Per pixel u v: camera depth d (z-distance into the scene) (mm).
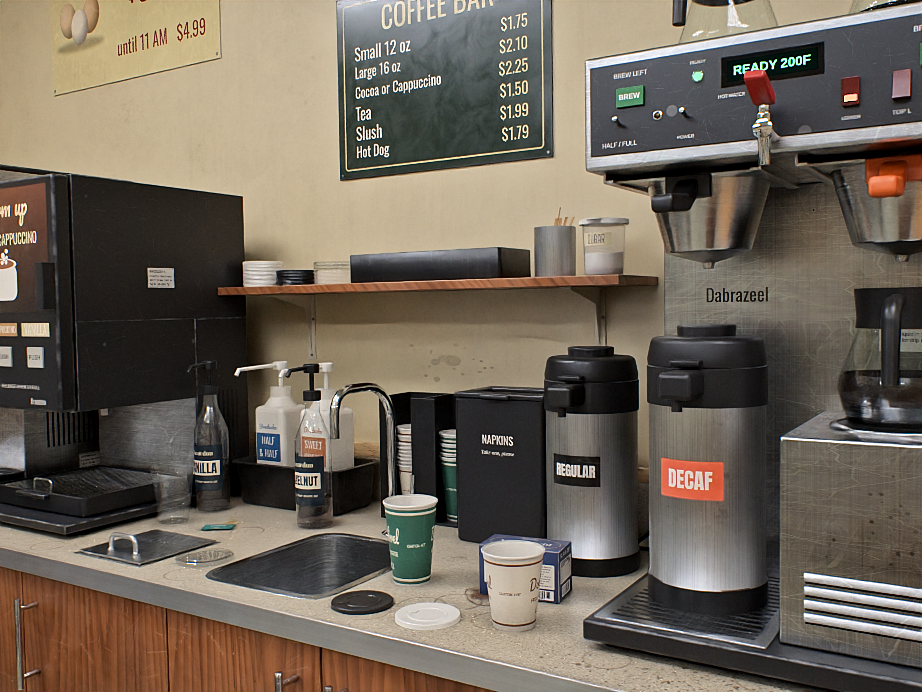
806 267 1296
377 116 2044
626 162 1120
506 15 1854
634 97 1104
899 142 966
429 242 1990
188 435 2041
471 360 1946
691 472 1163
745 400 1152
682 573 1177
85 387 1781
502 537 1423
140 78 2482
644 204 1720
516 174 1865
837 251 1272
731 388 1146
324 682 1293
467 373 1953
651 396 1212
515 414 1626
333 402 1595
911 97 946
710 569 1161
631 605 1201
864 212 1067
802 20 1551
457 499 1798
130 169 2522
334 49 2109
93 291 1794
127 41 2497
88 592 1584
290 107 2191
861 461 1009
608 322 1771
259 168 2256
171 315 1959
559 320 1828
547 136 1817
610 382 1453
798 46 1002
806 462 1041
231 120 2301
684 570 1175
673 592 1184
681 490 1172
